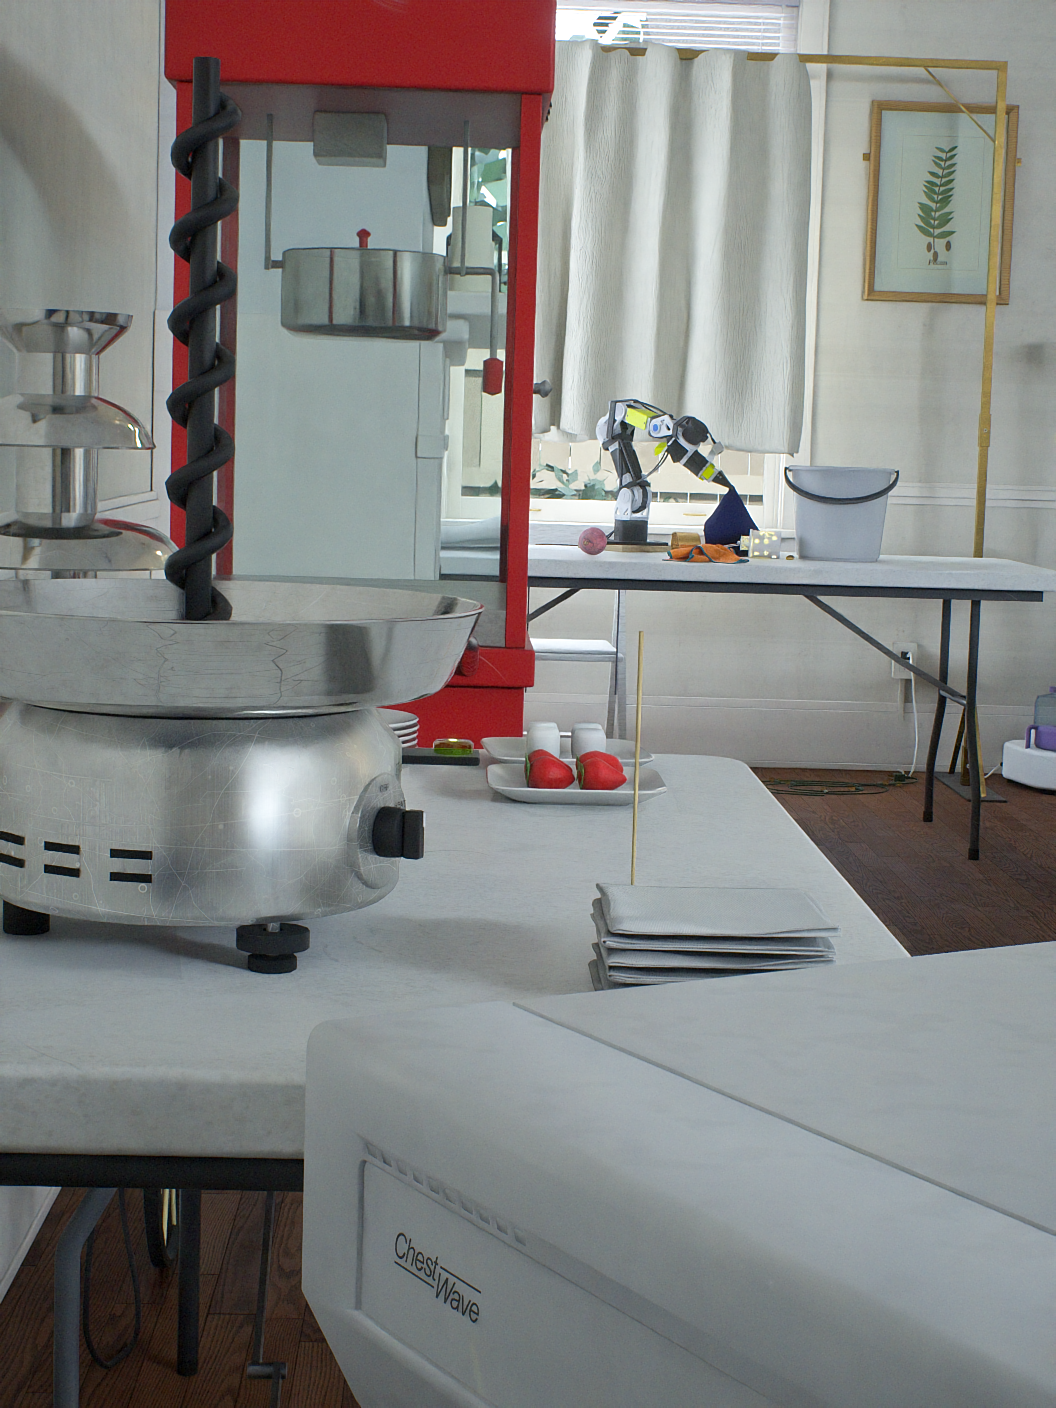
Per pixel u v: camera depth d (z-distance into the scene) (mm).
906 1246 536
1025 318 7734
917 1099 652
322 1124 715
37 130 3018
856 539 6339
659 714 7821
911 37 7628
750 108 7279
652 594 7792
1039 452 7781
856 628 6446
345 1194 705
